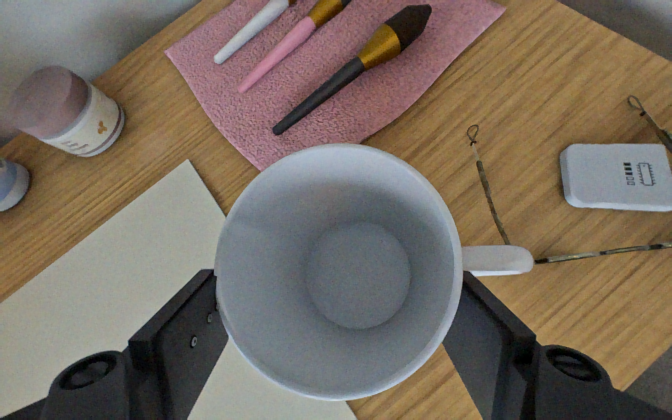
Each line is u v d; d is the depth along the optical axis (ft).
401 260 0.586
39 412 0.182
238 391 0.579
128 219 0.756
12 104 0.748
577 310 0.527
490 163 0.640
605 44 0.678
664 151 0.559
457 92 0.709
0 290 0.770
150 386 0.212
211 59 0.876
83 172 0.847
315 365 0.332
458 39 0.735
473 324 0.268
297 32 0.788
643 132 0.602
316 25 0.804
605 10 0.887
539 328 0.529
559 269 0.552
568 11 0.724
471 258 0.316
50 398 0.172
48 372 0.664
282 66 0.820
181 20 0.982
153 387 0.216
